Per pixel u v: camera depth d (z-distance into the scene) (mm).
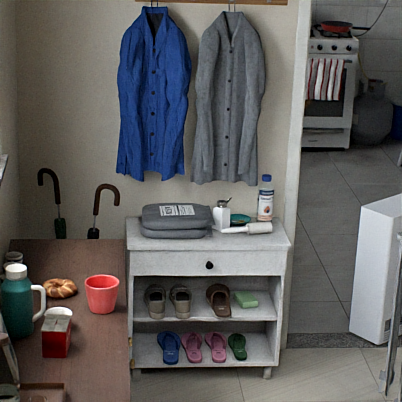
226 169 4238
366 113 7636
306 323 4928
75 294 3303
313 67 7215
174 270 4135
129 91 4026
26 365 2861
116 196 4062
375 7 7765
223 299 4394
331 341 4764
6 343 2402
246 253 4140
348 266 5597
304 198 6603
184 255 4116
